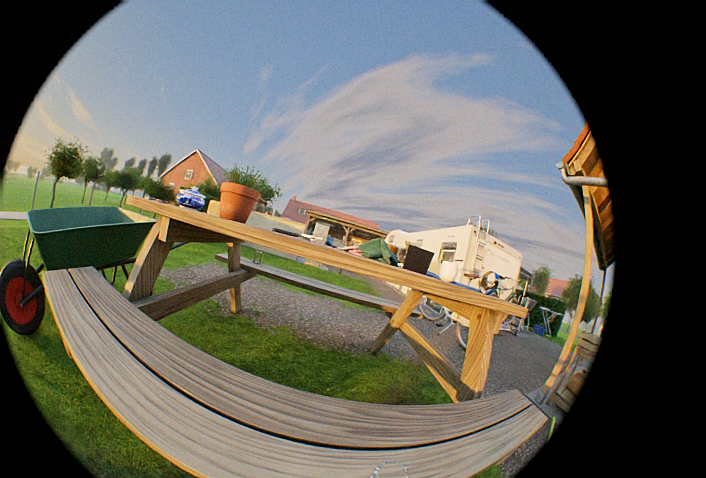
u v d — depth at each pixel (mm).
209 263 2642
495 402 216
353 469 135
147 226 821
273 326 1421
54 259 261
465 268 2790
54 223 373
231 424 190
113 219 883
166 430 126
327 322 1787
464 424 186
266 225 5821
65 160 2539
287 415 243
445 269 559
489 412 189
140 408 134
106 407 221
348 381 928
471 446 111
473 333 448
